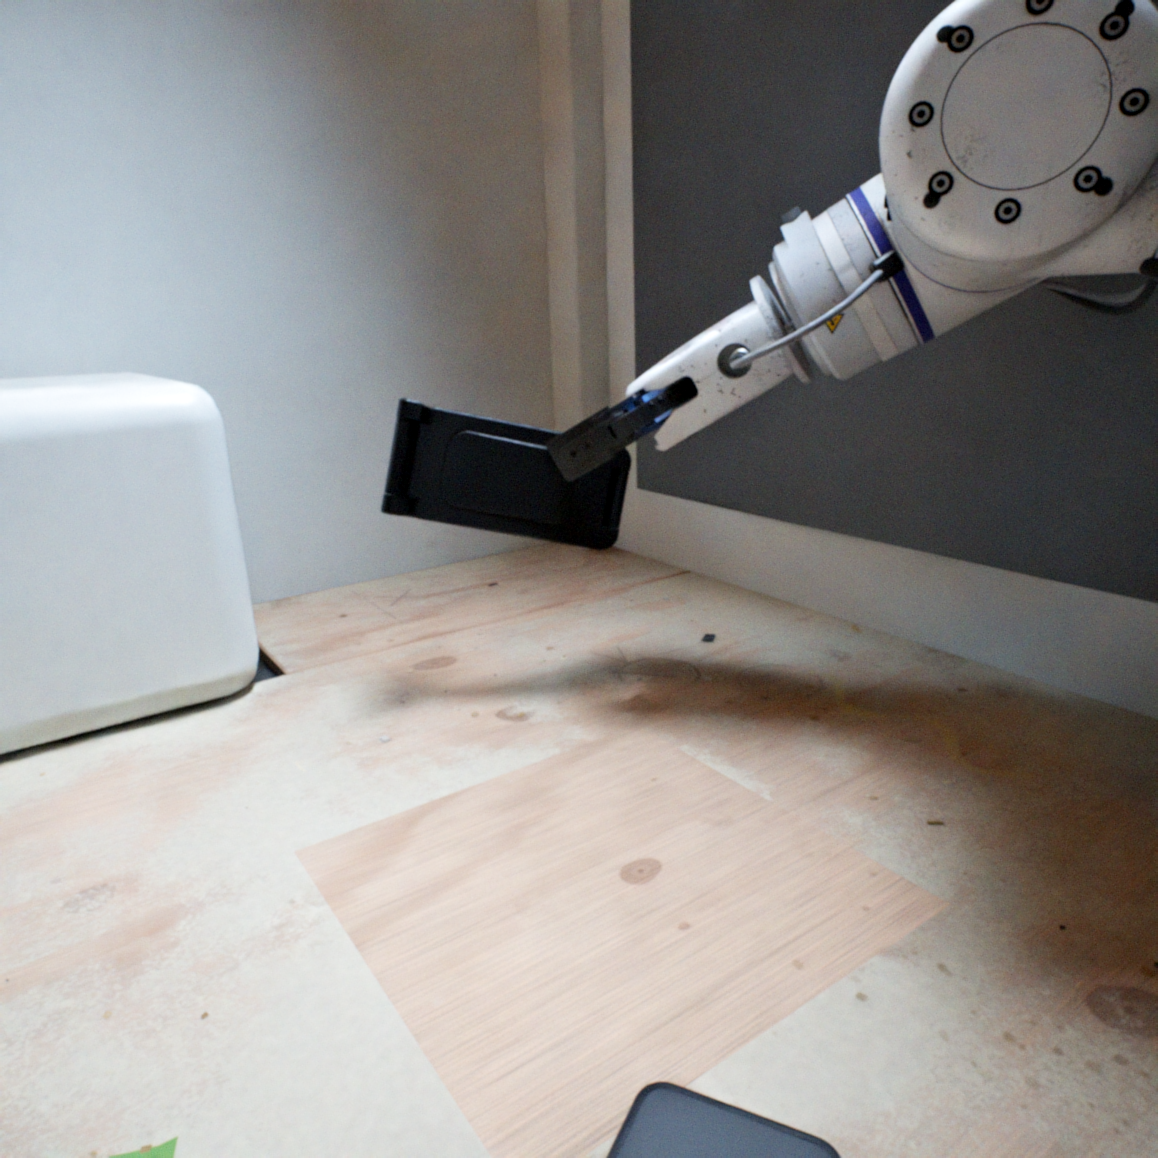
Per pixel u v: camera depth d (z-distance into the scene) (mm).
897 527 705
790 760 537
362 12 817
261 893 428
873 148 657
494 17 892
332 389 880
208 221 782
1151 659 568
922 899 407
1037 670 634
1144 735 551
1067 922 388
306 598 892
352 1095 314
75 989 370
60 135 706
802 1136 257
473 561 1006
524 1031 340
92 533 562
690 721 593
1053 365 579
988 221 318
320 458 889
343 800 509
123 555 575
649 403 526
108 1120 308
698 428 532
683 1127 262
